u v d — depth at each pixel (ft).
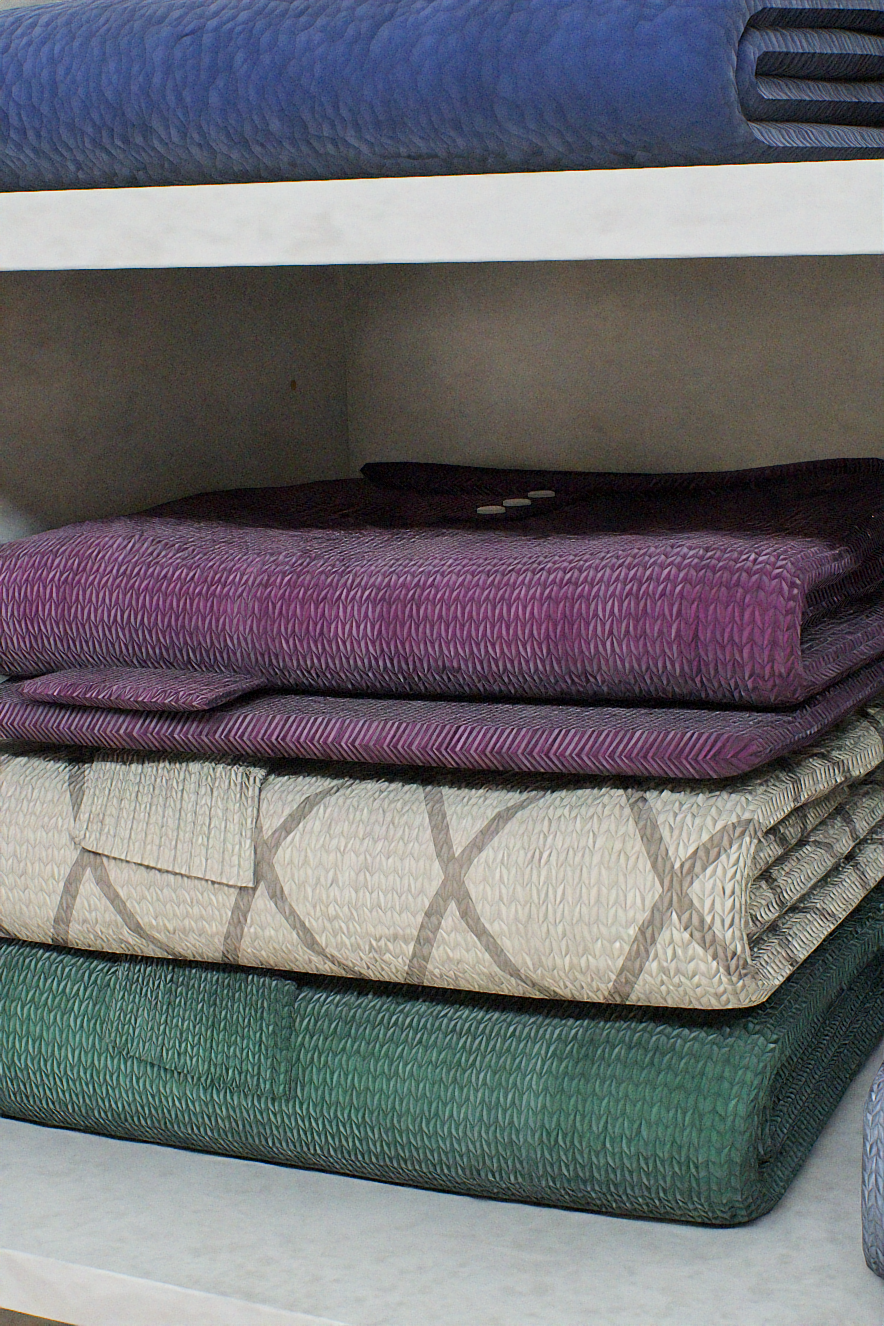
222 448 2.793
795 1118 2.024
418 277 3.074
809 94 1.837
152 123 1.894
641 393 2.964
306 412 2.990
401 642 1.966
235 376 2.811
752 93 1.706
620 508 2.431
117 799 2.060
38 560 2.157
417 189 1.576
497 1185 1.984
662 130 1.692
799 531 2.035
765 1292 1.849
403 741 1.904
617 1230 1.969
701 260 2.889
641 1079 1.902
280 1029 2.041
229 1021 2.062
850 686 2.051
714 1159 1.887
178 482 2.702
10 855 2.096
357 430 3.167
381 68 1.768
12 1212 2.042
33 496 2.427
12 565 2.170
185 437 2.710
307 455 3.001
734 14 1.677
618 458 2.999
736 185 1.473
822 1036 2.188
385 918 1.913
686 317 2.914
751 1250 1.924
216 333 2.761
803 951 1.967
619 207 1.512
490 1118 1.946
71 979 2.149
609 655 1.883
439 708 1.982
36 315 2.411
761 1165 1.991
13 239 1.738
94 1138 2.201
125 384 2.581
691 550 1.890
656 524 2.148
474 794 1.937
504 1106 1.941
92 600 2.111
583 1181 1.934
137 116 1.898
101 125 1.924
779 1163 2.006
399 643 1.967
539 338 3.013
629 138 1.708
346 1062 2.005
